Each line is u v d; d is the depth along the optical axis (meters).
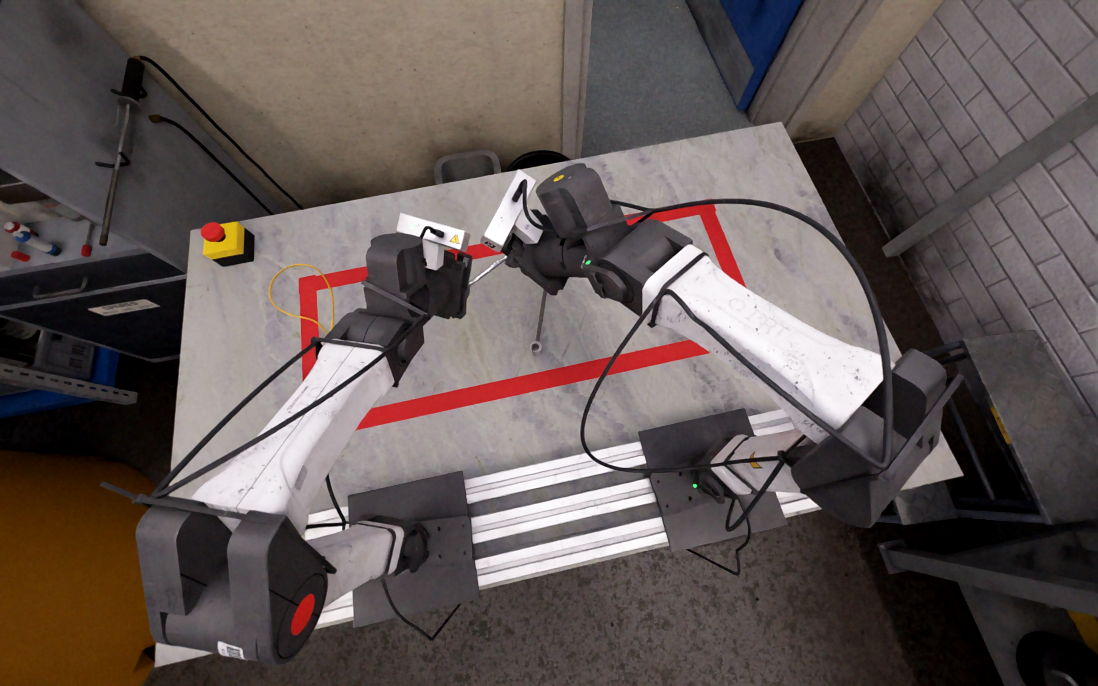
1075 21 1.070
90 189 0.876
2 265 0.953
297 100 1.259
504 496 0.731
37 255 0.982
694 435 0.714
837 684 1.229
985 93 1.290
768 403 0.776
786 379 0.302
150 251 1.001
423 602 0.639
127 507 1.284
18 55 0.786
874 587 1.309
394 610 0.584
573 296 0.854
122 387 1.563
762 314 0.323
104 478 1.308
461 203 0.934
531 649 1.270
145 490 1.388
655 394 0.785
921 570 1.218
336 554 0.387
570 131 1.551
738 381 0.791
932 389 0.274
